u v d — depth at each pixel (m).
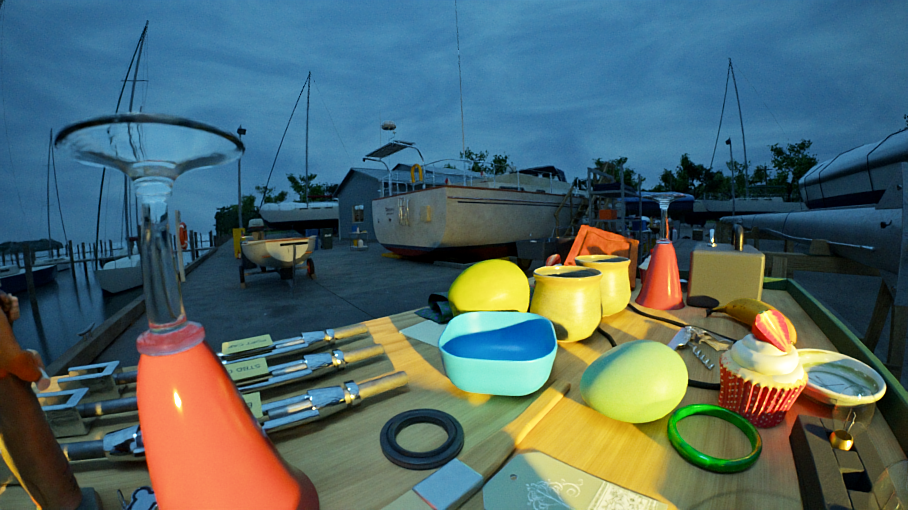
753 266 0.287
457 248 6.089
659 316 0.349
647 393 0.140
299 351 0.282
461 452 0.157
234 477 0.078
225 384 0.092
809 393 0.105
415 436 0.173
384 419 0.192
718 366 0.198
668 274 0.377
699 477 0.099
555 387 0.209
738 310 0.271
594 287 0.289
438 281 4.678
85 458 0.079
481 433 0.174
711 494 0.086
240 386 0.192
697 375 0.194
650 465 0.119
